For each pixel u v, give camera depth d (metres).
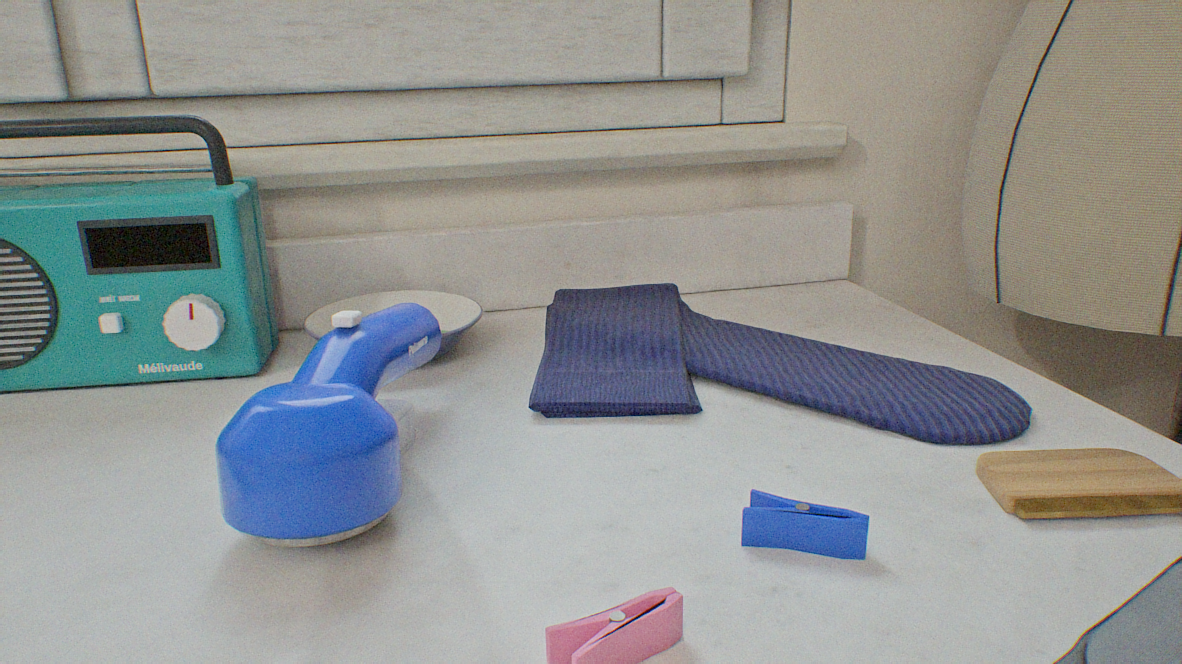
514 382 0.502
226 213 0.480
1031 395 0.469
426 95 0.596
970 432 0.415
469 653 0.282
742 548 0.336
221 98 0.567
